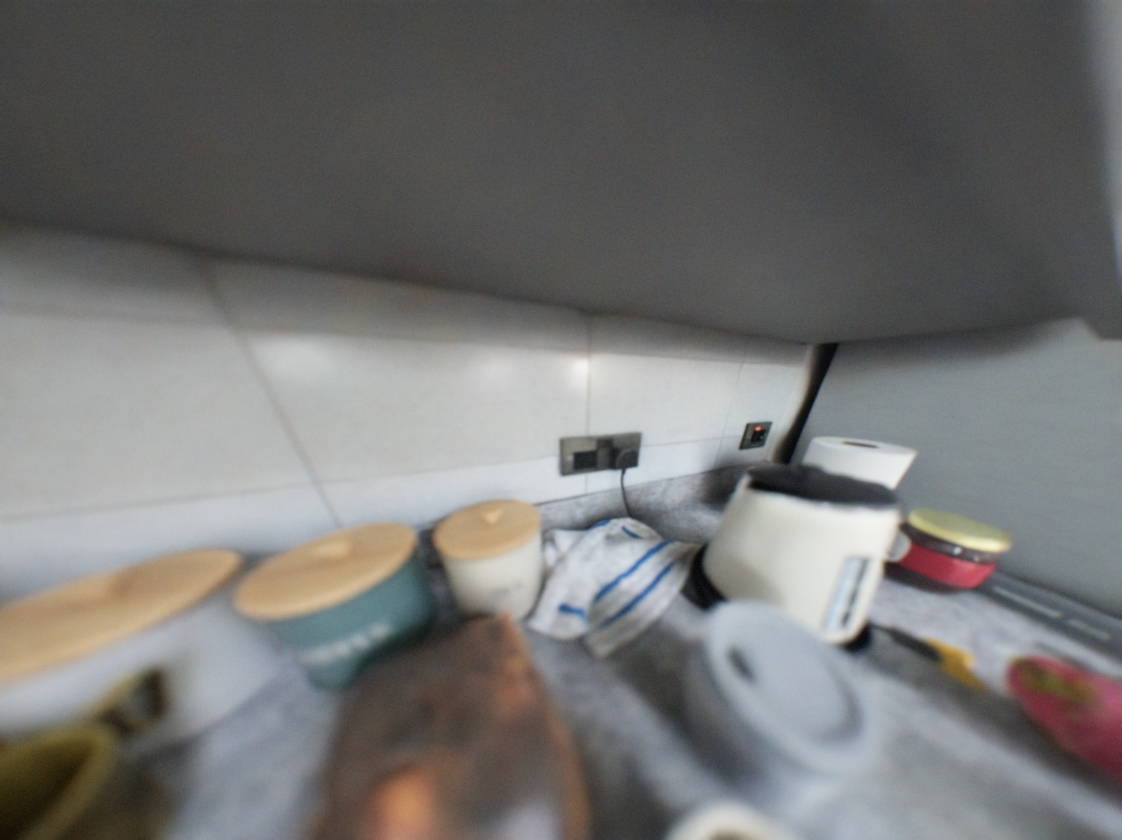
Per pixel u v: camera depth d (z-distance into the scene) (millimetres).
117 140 86
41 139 87
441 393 272
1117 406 284
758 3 52
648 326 343
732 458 559
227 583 190
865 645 233
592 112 74
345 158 92
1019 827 149
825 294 219
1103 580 304
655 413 411
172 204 119
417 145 86
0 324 157
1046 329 313
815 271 175
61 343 168
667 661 234
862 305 247
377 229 136
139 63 65
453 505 329
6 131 84
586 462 382
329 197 112
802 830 147
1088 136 51
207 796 154
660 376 385
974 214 115
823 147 84
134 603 163
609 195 107
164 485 214
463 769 121
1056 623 273
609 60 62
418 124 79
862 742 119
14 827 124
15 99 74
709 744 162
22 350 163
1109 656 246
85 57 64
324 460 253
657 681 218
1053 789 164
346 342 225
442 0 53
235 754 172
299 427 235
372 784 117
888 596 311
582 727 188
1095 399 294
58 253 156
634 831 145
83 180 105
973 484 377
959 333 370
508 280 202
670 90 68
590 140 83
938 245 140
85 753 130
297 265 182
